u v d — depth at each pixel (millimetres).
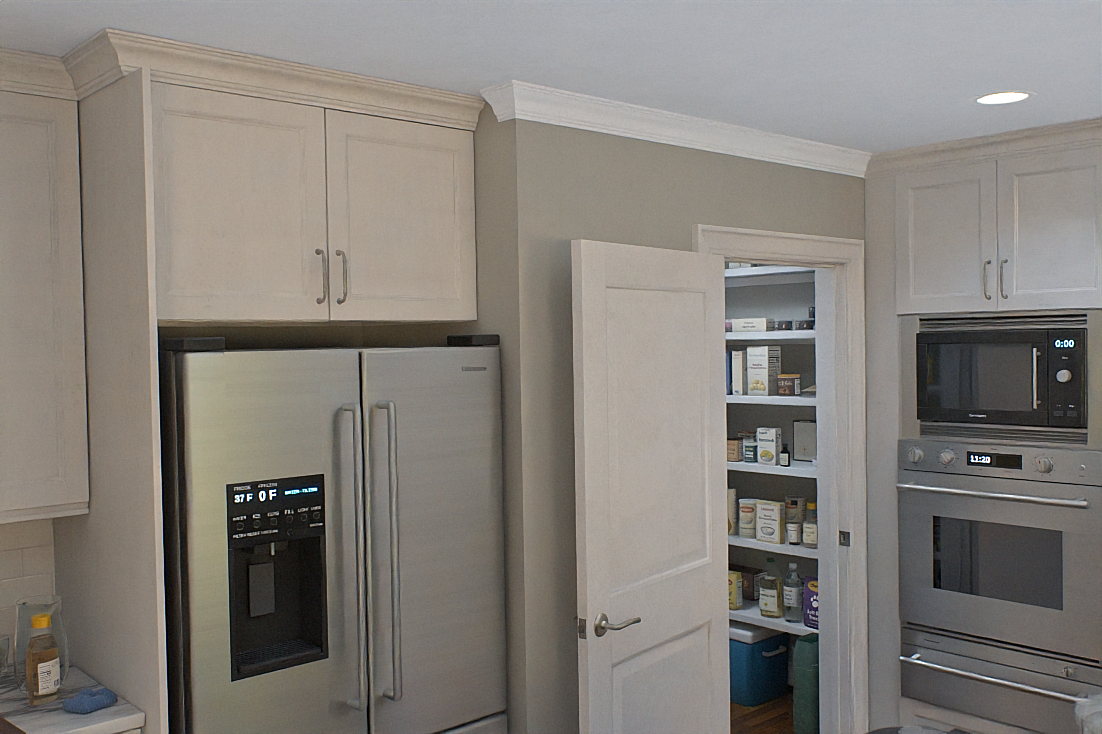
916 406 3969
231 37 2376
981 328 3771
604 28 2357
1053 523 3568
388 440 2596
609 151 3158
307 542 2575
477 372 2849
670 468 3195
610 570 2939
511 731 3008
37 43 2396
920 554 3937
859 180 4098
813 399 4597
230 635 2374
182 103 2459
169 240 2449
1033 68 2780
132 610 2439
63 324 2573
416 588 2719
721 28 2372
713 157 3491
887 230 4054
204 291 2506
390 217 2862
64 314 2574
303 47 2466
